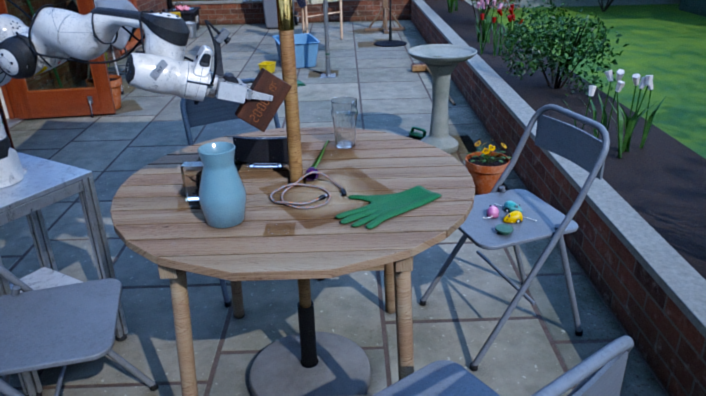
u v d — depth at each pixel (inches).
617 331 87.23
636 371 79.55
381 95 206.77
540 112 85.33
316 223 57.84
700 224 99.79
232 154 55.31
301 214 59.68
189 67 55.02
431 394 51.42
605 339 85.79
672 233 97.19
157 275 103.75
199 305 95.37
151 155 157.71
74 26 57.96
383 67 245.75
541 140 86.55
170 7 349.91
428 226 56.80
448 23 294.88
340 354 80.27
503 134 152.69
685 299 71.40
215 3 352.29
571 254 107.46
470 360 82.22
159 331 89.49
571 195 107.02
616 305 90.03
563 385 33.64
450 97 198.75
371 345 85.55
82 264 107.66
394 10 356.94
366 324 90.00
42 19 58.85
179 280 56.61
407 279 57.18
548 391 33.11
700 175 118.35
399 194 62.99
